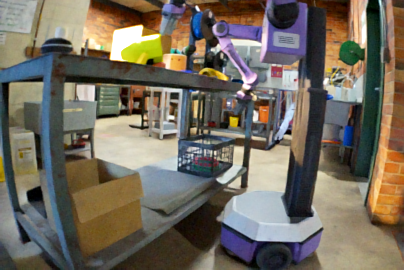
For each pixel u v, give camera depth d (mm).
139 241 857
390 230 1352
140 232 925
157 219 1064
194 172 1780
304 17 938
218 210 1654
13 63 1688
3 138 705
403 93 1342
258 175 2532
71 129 2122
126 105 7618
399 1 1259
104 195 745
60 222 503
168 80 938
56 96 480
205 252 1140
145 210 1133
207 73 1486
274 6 821
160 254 1063
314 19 1000
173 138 4155
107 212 775
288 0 803
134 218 916
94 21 5638
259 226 1009
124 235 858
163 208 1138
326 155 3754
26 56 1844
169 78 942
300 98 1098
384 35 1603
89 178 994
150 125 4084
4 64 1568
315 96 1032
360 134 2628
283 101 6228
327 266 1041
